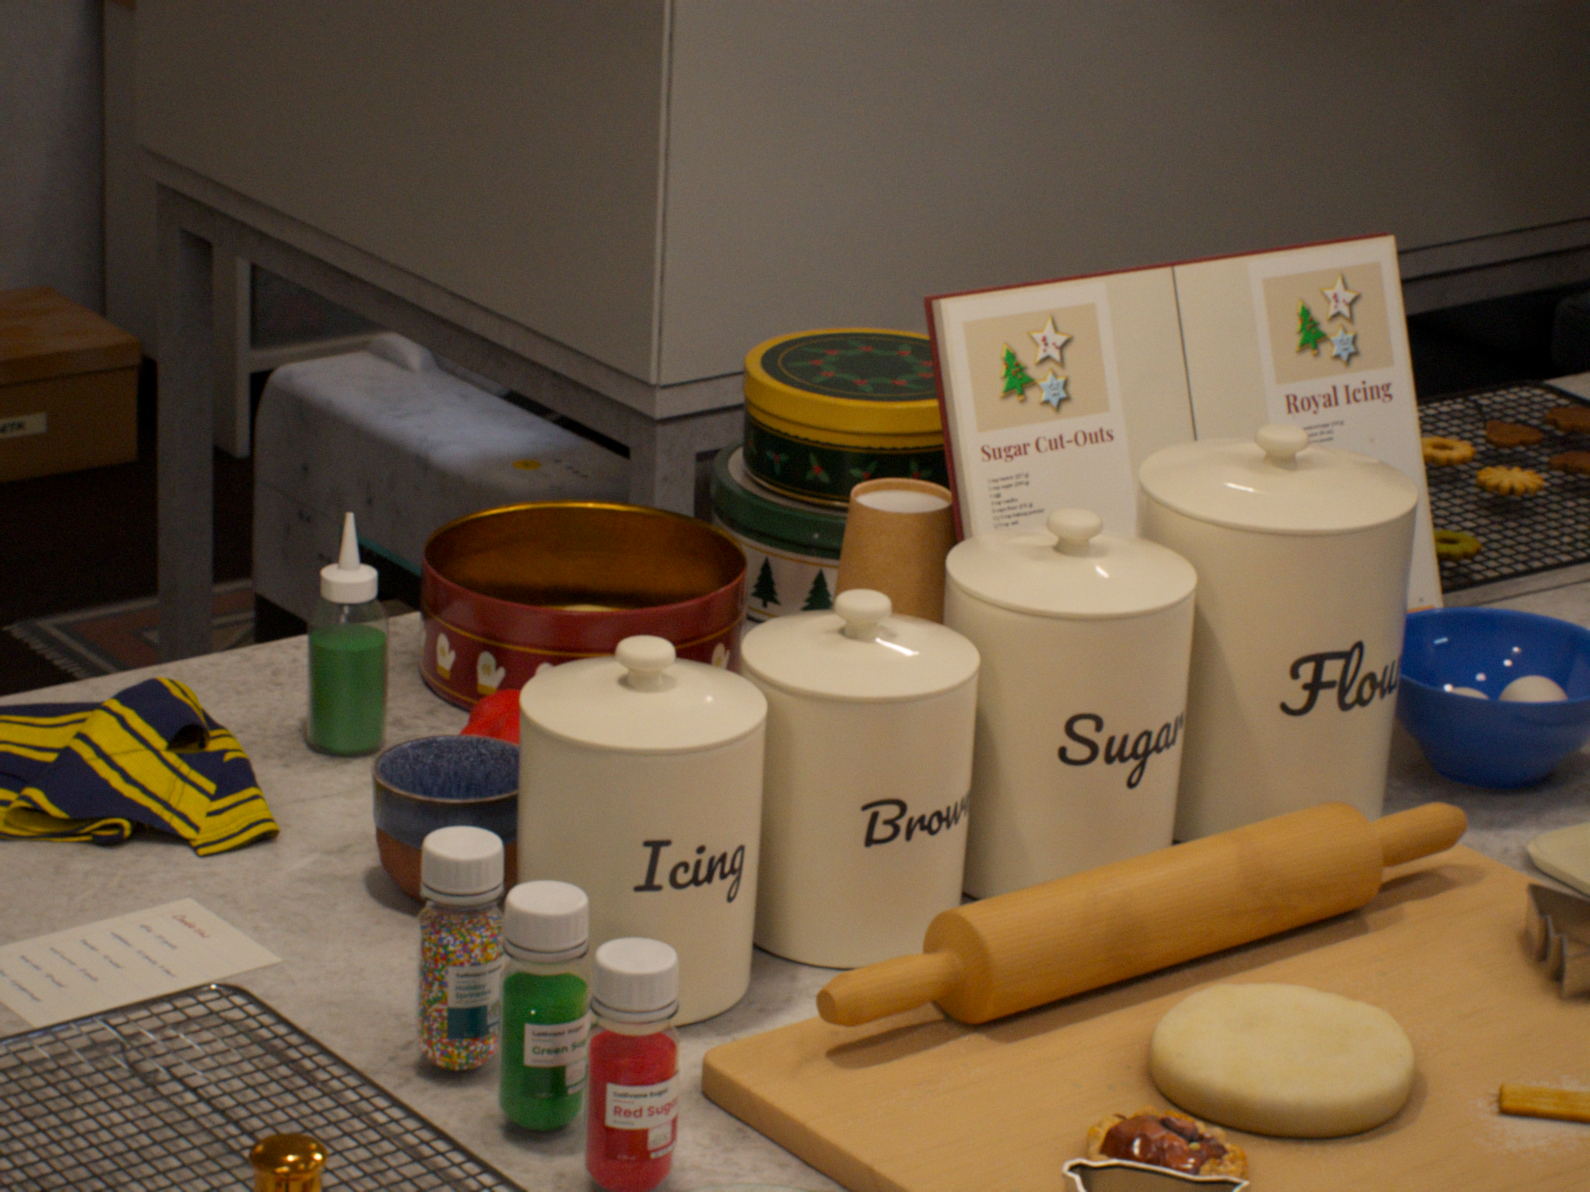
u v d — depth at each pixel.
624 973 1.961
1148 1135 1.997
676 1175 2.026
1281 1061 2.067
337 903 2.287
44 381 5.630
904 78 3.576
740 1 3.452
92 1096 2.073
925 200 3.629
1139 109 3.743
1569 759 2.548
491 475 4.580
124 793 2.370
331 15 3.817
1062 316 2.541
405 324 3.838
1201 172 3.809
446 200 3.720
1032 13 3.638
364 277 3.860
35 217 5.925
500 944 2.098
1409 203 3.977
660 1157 1.994
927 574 2.559
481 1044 2.104
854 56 3.538
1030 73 3.657
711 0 3.435
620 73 3.481
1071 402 2.543
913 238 3.634
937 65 3.593
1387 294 2.665
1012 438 2.522
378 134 3.789
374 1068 2.113
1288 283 2.625
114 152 5.905
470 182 3.685
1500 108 4.012
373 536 4.765
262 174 3.960
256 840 2.357
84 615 5.202
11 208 5.900
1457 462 2.980
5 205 5.893
